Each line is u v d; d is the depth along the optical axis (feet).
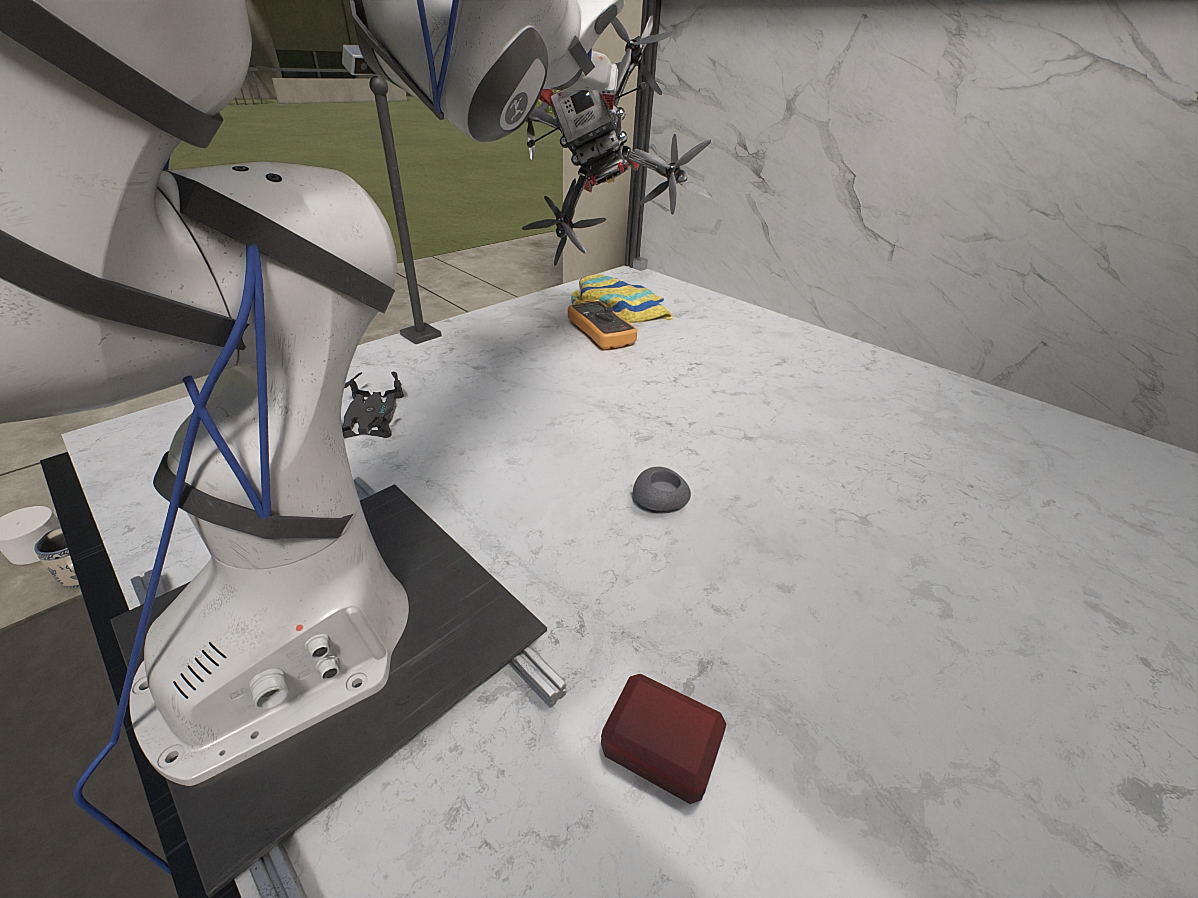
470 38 1.573
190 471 1.132
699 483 2.446
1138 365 2.815
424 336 3.478
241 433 1.147
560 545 2.108
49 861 3.143
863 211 3.430
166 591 1.866
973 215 3.045
